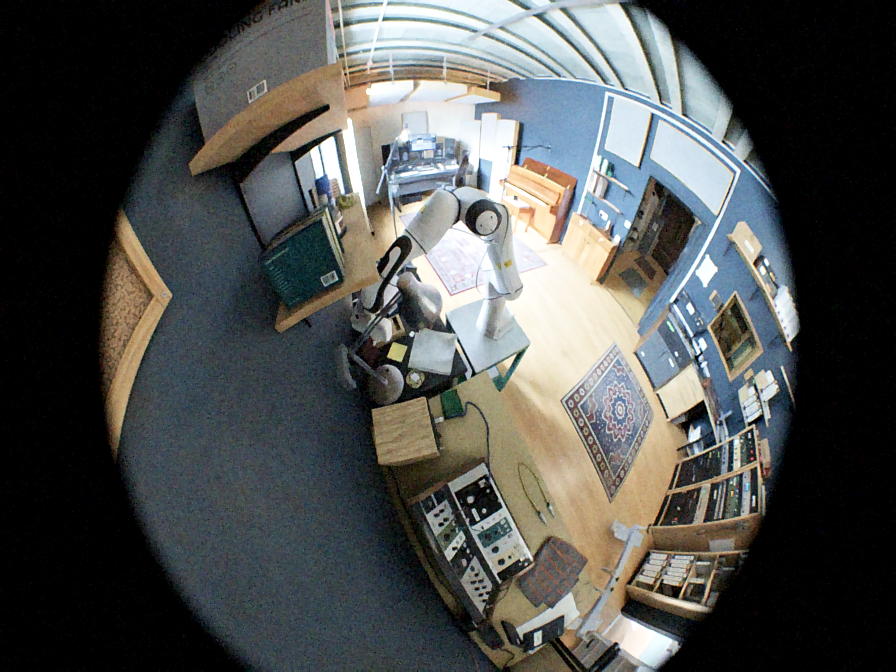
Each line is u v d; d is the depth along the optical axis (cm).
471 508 48.1
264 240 23.0
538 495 54.6
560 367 165.9
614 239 182.1
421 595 27.7
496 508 47.7
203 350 7.3
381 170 347.8
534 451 127.4
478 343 98.1
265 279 25.0
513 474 60.1
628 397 142.3
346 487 34.2
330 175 175.6
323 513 21.0
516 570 33.9
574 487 106.8
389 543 36.3
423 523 35.3
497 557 37.8
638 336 190.1
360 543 25.2
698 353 72.8
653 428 116.3
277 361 26.0
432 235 47.9
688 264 72.2
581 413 139.9
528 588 31.2
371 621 9.1
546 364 167.9
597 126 102.2
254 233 19.6
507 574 33.3
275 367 24.8
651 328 147.3
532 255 266.1
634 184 108.1
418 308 49.0
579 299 219.7
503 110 227.6
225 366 11.4
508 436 68.1
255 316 20.7
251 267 19.6
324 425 37.8
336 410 48.5
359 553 22.4
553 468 118.4
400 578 27.4
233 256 13.7
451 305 204.1
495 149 292.2
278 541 8.3
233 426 10.3
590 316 204.0
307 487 21.0
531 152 247.5
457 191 47.5
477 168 400.0
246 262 17.9
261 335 22.0
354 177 201.8
